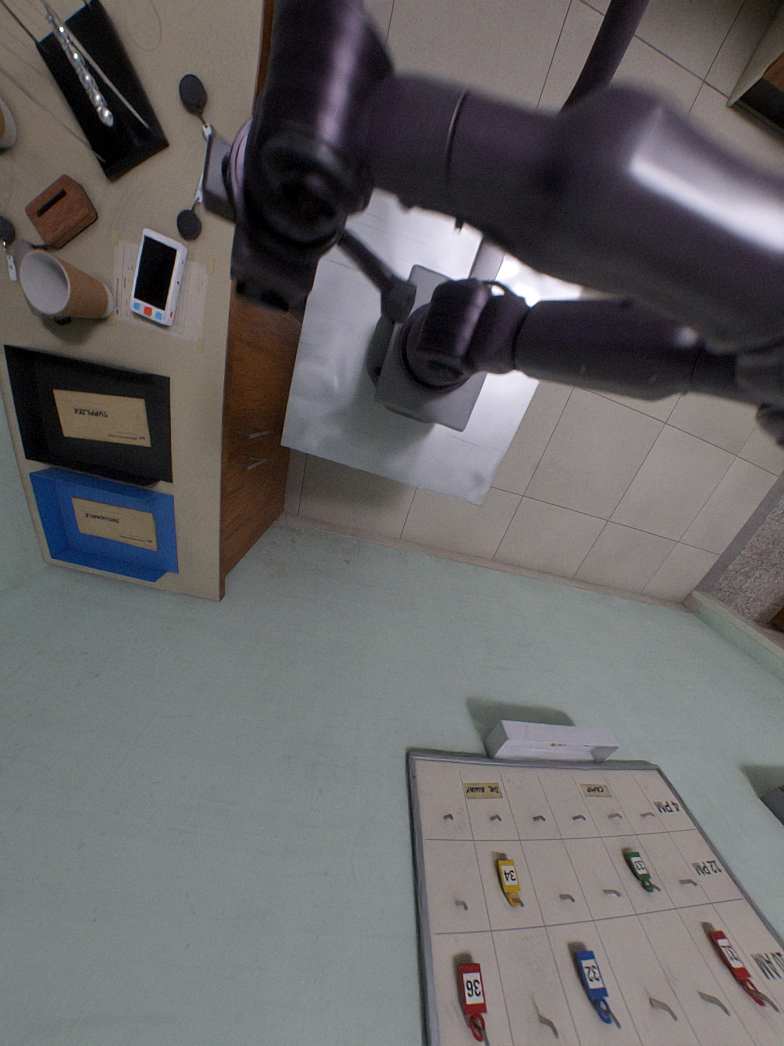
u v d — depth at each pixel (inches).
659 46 30.62
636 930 15.92
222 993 11.17
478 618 45.63
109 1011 10.08
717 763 30.32
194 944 12.23
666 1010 12.77
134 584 32.62
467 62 31.43
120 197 17.25
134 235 18.35
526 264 4.54
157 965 11.33
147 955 11.48
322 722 24.99
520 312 9.21
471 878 17.24
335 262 19.98
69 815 14.84
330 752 22.93
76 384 22.42
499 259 14.97
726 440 55.60
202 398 23.65
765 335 3.60
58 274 17.45
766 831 23.80
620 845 20.57
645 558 68.38
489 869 17.87
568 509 61.89
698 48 30.74
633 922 16.28
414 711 28.34
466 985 12.59
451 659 36.13
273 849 16.63
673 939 15.75
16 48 13.90
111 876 13.35
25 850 13.00
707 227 2.97
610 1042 12.02
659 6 29.31
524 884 17.41
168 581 31.81
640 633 54.93
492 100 3.02
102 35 13.34
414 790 21.30
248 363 27.98
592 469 57.98
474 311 10.37
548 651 42.54
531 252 4.19
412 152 3.44
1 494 24.51
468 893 16.49
